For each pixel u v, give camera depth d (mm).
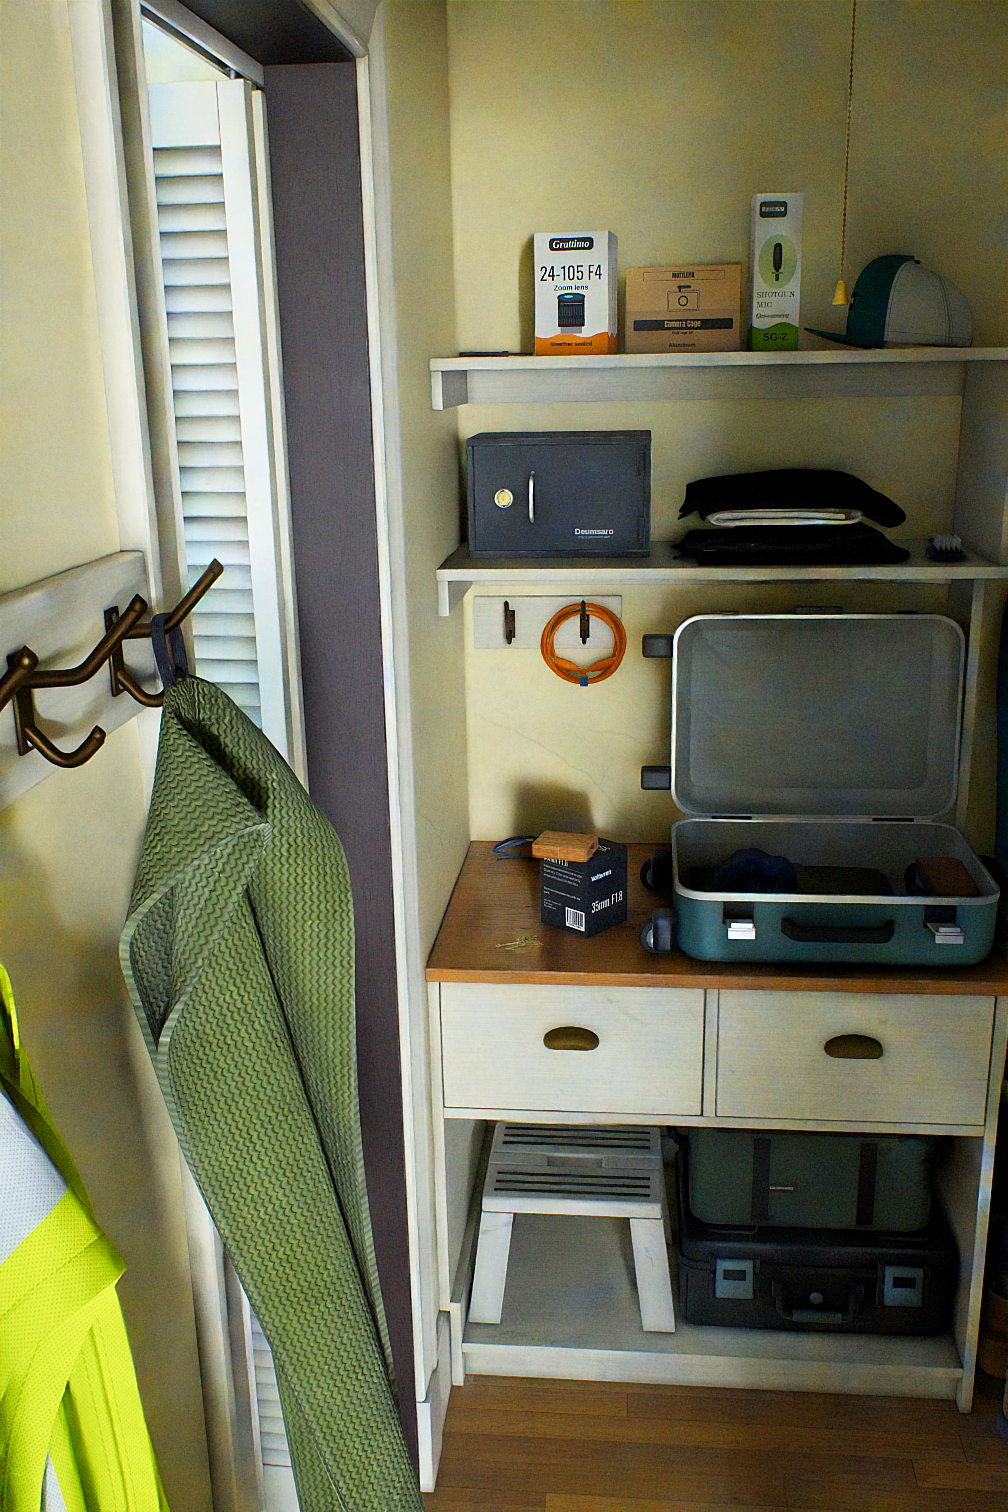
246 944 848
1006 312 2370
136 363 863
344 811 1859
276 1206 872
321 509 1747
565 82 2336
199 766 786
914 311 2147
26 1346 551
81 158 825
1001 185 2316
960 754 2403
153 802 794
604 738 2653
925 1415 2309
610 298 2232
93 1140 856
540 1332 2393
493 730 2671
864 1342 2353
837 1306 2354
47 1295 554
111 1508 699
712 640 2467
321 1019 885
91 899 850
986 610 2515
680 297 2218
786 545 2237
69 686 770
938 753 2460
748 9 2278
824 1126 2188
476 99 2357
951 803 2394
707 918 2113
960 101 2286
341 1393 905
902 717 2461
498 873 2554
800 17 2274
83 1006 839
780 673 2467
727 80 2311
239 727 863
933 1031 2122
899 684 2450
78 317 822
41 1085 781
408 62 1950
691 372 2430
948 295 2158
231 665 1725
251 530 1658
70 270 810
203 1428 1080
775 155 2336
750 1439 2265
